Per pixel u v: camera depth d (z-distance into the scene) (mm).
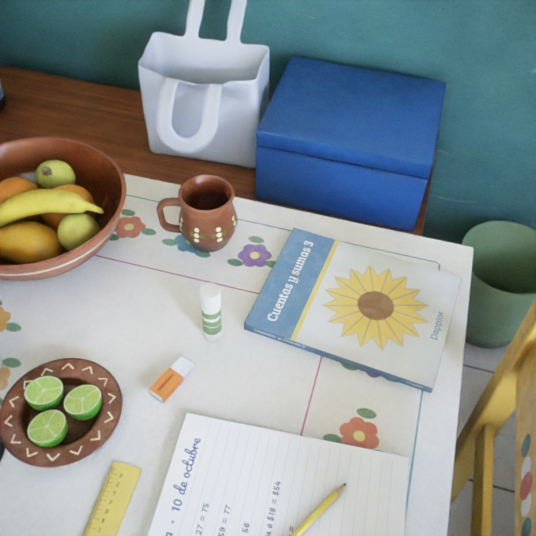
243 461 715
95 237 825
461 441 886
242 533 664
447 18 1370
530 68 1402
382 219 1395
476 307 1625
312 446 728
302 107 1367
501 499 1475
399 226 1396
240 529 666
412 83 1437
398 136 1311
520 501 613
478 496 774
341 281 882
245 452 722
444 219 1784
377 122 1340
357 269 897
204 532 663
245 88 1348
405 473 711
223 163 1531
